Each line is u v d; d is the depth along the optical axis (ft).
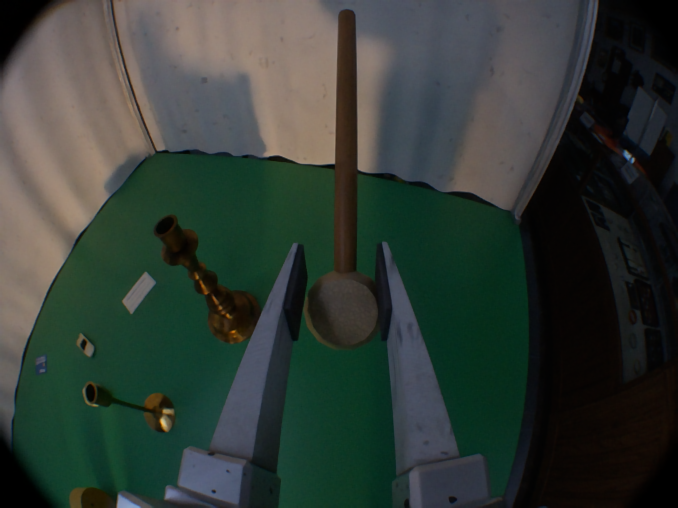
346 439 1.022
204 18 1.204
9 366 0.659
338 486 0.875
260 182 2.039
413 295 1.461
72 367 1.042
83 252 1.655
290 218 1.803
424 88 1.405
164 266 1.576
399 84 1.468
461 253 1.625
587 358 2.443
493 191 1.829
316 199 1.908
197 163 2.269
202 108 1.943
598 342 2.308
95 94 1.409
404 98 1.538
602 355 2.124
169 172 2.224
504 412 1.031
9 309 0.815
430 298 1.447
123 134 2.024
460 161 1.729
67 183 1.460
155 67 1.607
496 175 1.719
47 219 1.299
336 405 1.123
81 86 1.182
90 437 0.782
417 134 1.689
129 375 1.113
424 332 1.332
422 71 1.318
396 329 0.223
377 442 1.009
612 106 2.942
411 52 1.256
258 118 1.930
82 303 1.358
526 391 1.086
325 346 1.300
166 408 1.028
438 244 1.667
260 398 0.171
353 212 0.357
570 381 2.645
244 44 1.394
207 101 1.898
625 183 2.071
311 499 0.829
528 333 1.279
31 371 0.871
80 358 1.101
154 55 1.500
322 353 1.278
